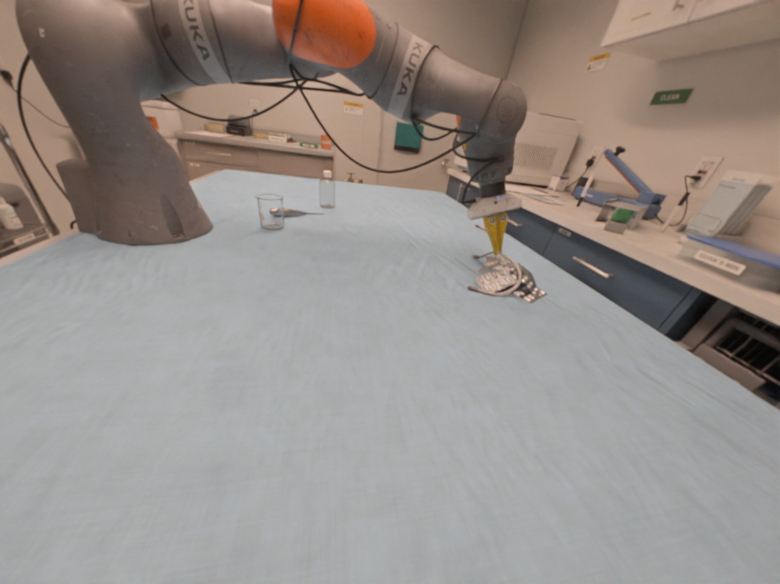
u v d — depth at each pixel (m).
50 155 1.559
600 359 0.484
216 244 0.682
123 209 0.595
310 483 0.261
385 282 0.626
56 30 0.434
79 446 0.262
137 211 0.603
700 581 0.235
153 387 0.325
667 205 1.160
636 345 0.538
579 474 0.302
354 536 0.231
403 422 0.329
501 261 0.728
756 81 0.931
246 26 0.498
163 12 0.468
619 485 0.297
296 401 0.334
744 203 0.860
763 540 0.269
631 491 0.293
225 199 1.022
